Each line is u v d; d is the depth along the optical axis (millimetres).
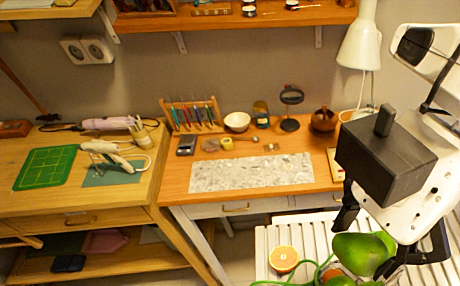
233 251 1704
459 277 626
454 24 186
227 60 975
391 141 190
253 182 957
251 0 805
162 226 1033
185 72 989
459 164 216
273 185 951
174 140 1067
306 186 953
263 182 958
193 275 1615
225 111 1129
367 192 204
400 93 1166
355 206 329
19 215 870
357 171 202
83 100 1020
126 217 967
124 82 989
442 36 193
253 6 782
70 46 862
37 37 851
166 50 925
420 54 207
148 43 902
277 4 830
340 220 333
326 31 943
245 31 911
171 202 912
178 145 1027
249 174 977
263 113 1158
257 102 1052
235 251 1705
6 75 922
